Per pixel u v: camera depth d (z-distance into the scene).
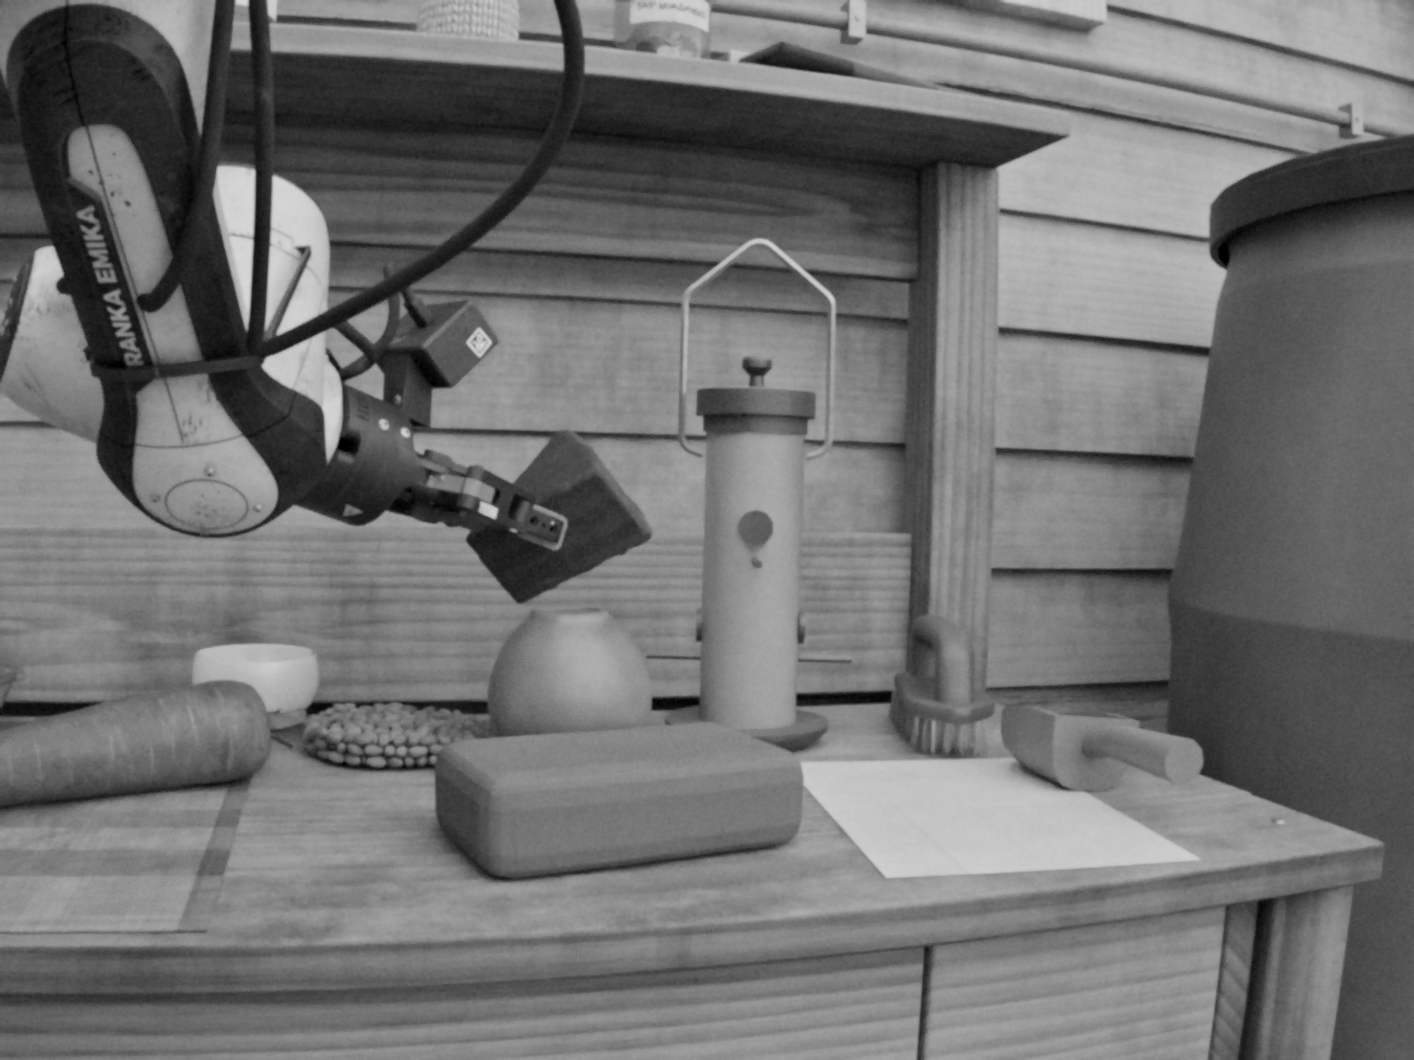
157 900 0.498
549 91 0.864
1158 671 1.232
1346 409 0.755
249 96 0.862
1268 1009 0.628
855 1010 0.567
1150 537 1.221
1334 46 1.255
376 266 1.004
